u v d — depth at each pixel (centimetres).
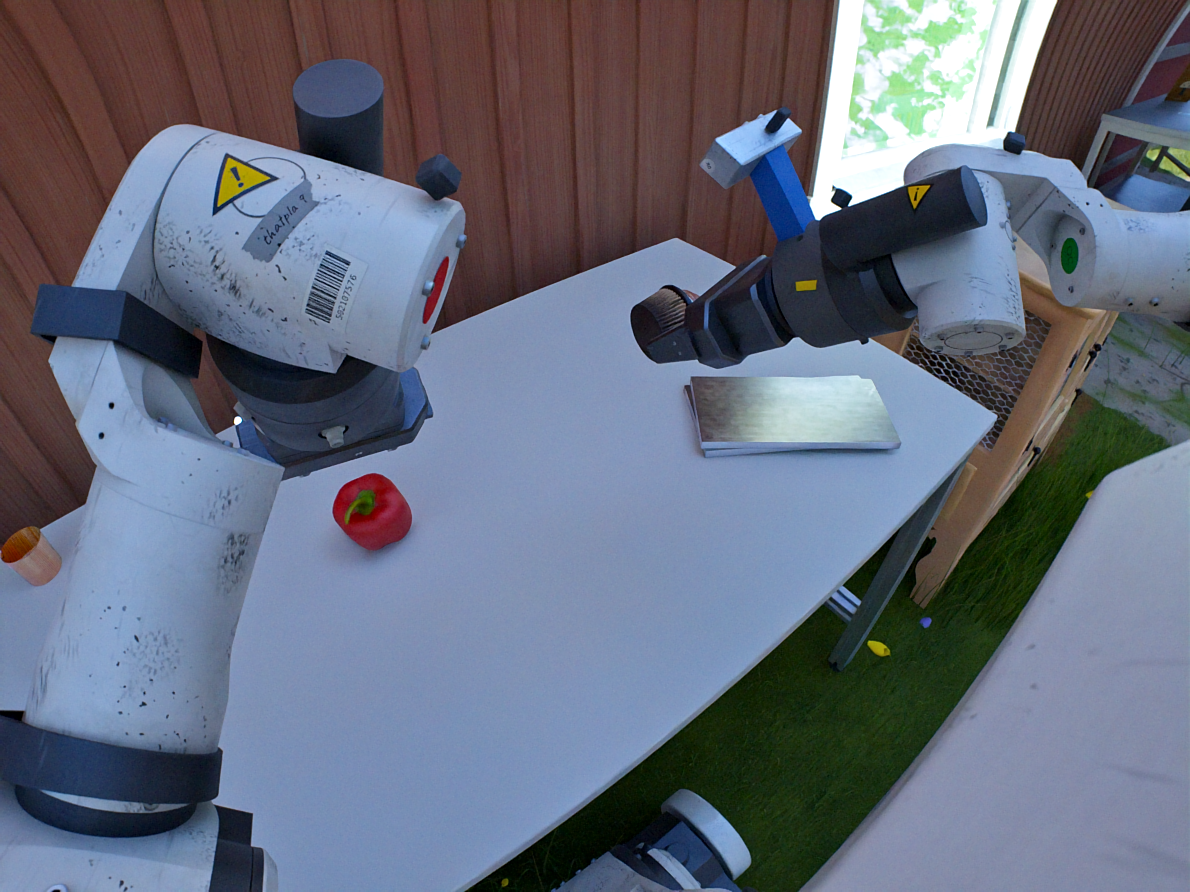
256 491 19.3
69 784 14.5
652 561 66.8
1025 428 104.6
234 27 61.5
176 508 17.1
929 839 5.3
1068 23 201.9
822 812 114.0
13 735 15.2
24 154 55.0
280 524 71.0
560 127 100.8
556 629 61.2
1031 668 6.6
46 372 69.2
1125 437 191.6
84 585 16.2
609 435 80.9
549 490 74.4
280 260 18.3
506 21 82.0
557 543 68.8
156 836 16.9
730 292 44.0
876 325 37.5
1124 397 208.9
